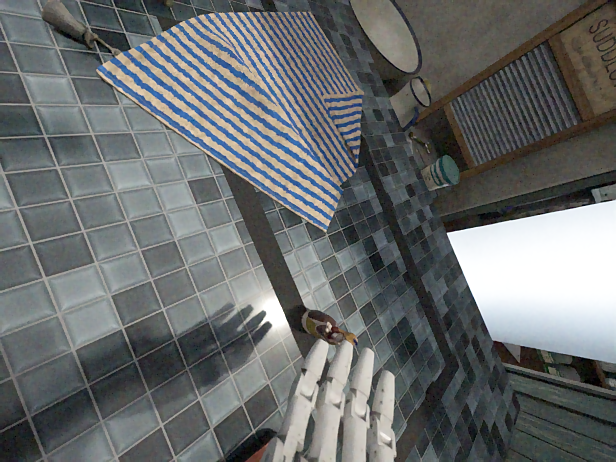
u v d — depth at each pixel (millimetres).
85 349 178
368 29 836
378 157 454
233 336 237
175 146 251
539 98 661
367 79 502
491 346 517
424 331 403
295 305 282
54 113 202
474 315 509
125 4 258
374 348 334
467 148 803
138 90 241
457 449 377
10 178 179
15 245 172
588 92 604
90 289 188
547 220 1011
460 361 440
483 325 520
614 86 575
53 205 188
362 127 449
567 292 969
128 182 220
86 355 178
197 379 212
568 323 971
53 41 214
